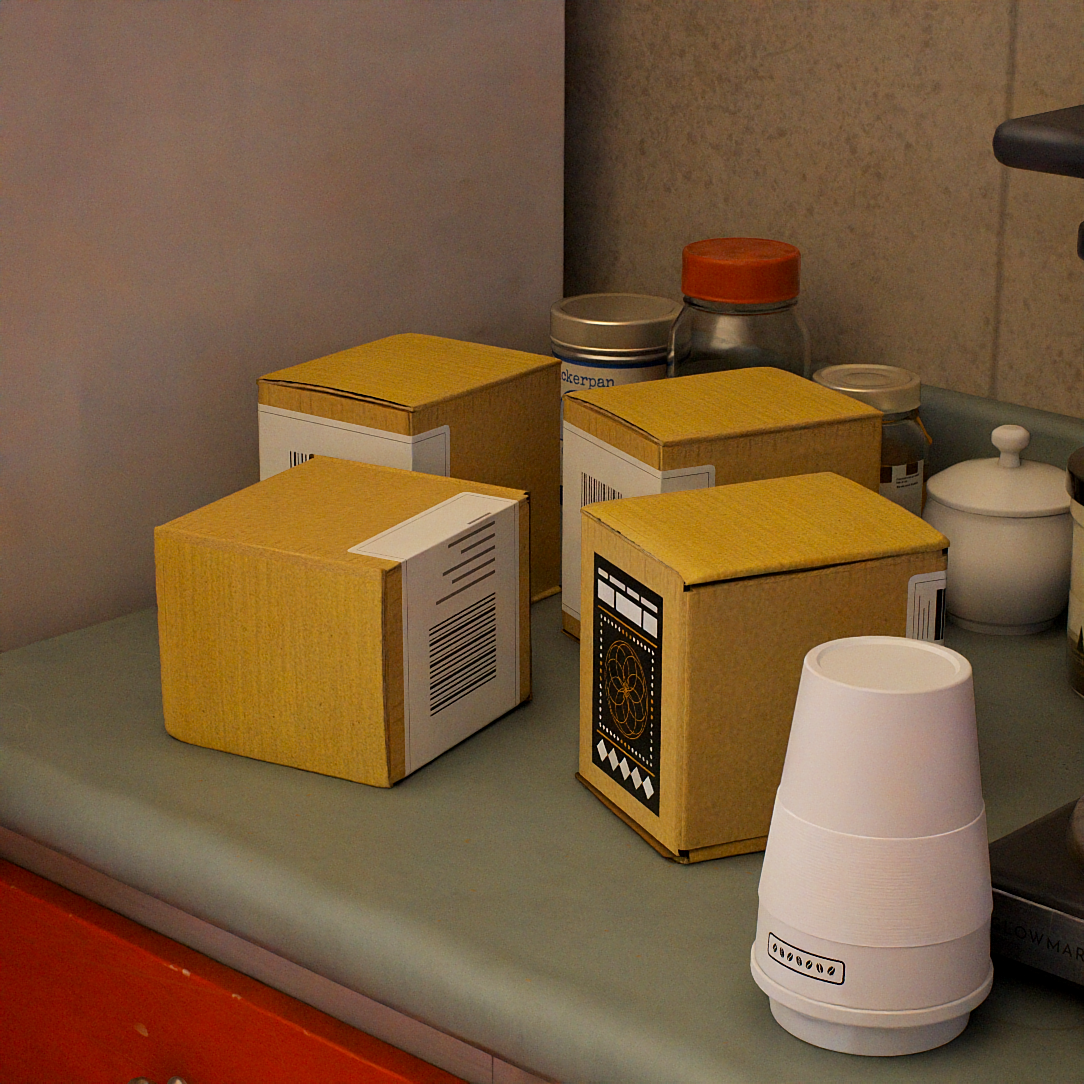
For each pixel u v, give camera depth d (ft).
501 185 5.454
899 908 3.306
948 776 3.303
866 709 3.275
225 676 4.237
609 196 5.747
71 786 4.161
